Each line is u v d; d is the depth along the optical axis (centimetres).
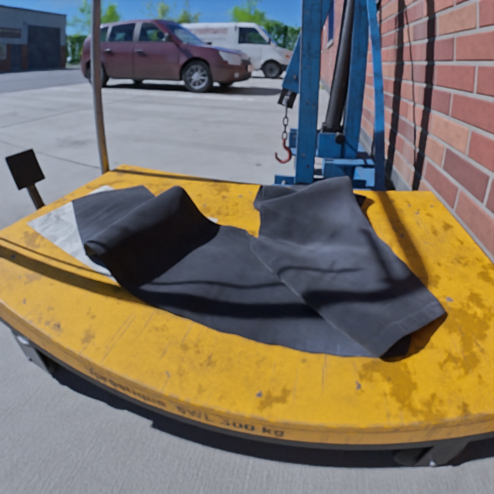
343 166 109.6
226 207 51.2
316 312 25.7
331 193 49.6
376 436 12.1
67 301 22.9
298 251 35.2
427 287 27.6
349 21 105.2
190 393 15.5
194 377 17.2
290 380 17.4
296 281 28.3
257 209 49.9
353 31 105.5
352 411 13.7
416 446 15.1
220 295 28.1
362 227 42.8
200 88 483.9
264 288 29.7
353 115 109.1
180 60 485.2
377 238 39.9
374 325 20.6
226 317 24.9
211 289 28.7
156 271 31.0
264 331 23.2
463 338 18.6
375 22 93.6
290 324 24.0
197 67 492.7
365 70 106.3
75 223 39.1
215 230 42.2
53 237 33.9
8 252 27.4
